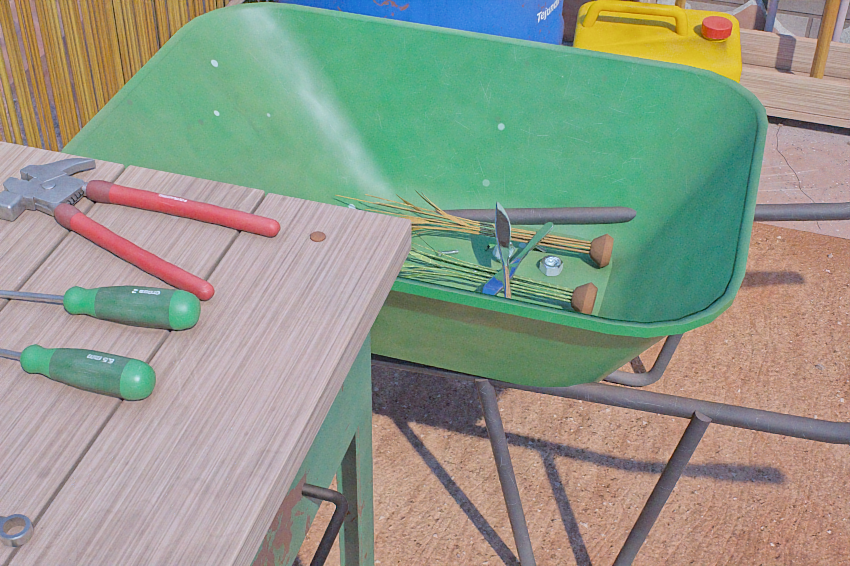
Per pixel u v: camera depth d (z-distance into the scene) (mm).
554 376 1509
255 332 967
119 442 873
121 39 2024
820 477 1929
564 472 1928
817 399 2063
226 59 1860
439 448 1965
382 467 1932
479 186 1887
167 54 1783
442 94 1866
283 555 952
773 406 2049
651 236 1775
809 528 1848
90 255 1040
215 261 1038
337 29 1883
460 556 1798
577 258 1808
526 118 1842
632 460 1951
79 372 897
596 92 1805
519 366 1512
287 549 959
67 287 1006
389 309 1472
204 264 1032
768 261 2354
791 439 1992
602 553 1806
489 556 1799
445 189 1899
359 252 1048
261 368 935
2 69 1712
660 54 2236
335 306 992
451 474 1923
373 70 1885
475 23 2186
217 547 802
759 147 1609
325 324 975
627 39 2279
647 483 1914
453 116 1870
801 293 2281
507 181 1874
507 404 2044
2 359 938
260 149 1822
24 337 958
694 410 1471
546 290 1750
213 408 901
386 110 1895
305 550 1801
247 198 1108
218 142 1768
